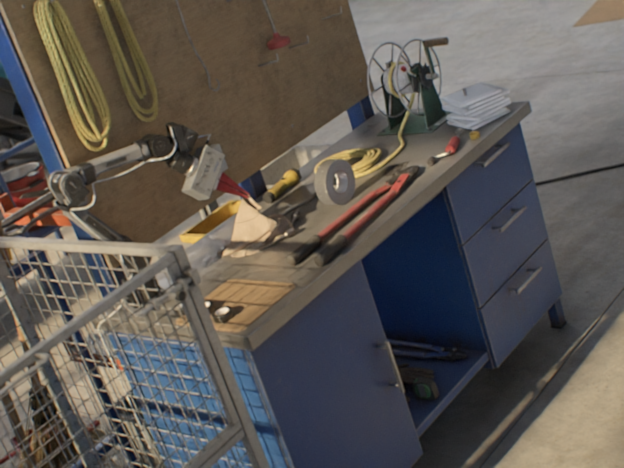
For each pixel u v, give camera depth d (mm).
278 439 2687
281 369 2666
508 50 7251
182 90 3153
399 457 3042
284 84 3481
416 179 3125
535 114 5904
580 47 6801
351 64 3734
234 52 3309
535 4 8195
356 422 2893
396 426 3028
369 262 3552
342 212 3066
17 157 8456
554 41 7107
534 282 3588
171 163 2884
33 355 2066
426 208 3279
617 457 3041
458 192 3237
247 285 2786
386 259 3495
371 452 2945
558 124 5650
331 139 6641
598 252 4204
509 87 6494
